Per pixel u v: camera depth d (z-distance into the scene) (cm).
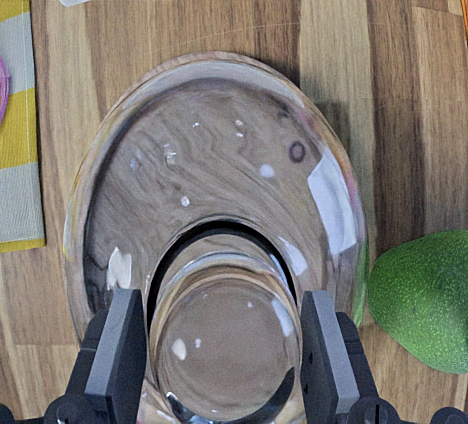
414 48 22.2
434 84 22.5
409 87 22.4
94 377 8.1
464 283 16.4
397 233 23.3
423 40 22.2
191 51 21.4
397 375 24.4
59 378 22.8
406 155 22.9
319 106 22.2
